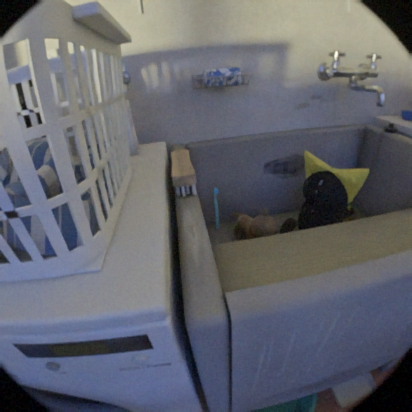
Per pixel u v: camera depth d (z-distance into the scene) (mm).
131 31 555
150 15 542
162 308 191
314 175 664
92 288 212
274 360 272
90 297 203
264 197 828
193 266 266
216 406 354
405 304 261
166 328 205
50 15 123
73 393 307
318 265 276
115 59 323
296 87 686
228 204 823
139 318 192
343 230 481
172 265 307
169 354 233
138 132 697
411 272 223
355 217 806
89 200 267
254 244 488
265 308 212
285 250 386
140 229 289
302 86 687
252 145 719
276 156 749
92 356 219
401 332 326
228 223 855
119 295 203
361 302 229
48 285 218
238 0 546
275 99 699
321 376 353
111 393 291
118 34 251
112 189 290
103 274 227
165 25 559
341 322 246
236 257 395
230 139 707
